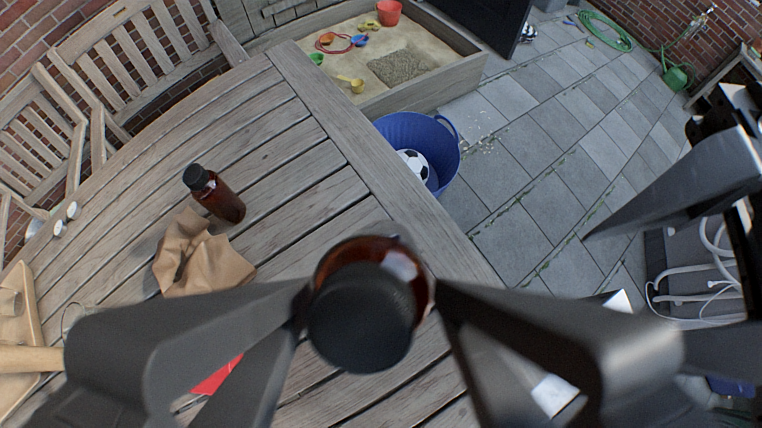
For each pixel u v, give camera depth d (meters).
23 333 0.306
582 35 1.786
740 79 1.148
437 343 0.354
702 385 0.845
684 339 0.051
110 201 0.425
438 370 0.341
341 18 1.444
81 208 0.424
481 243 1.165
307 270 0.387
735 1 0.874
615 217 0.076
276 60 0.534
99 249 0.389
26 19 0.461
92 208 0.419
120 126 0.784
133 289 0.367
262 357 0.069
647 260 1.115
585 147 1.351
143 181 0.438
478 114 1.398
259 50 1.262
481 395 0.062
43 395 0.273
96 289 0.362
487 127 1.370
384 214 0.415
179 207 0.419
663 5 1.426
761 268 0.056
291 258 0.393
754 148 0.051
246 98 0.497
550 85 1.511
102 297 0.359
